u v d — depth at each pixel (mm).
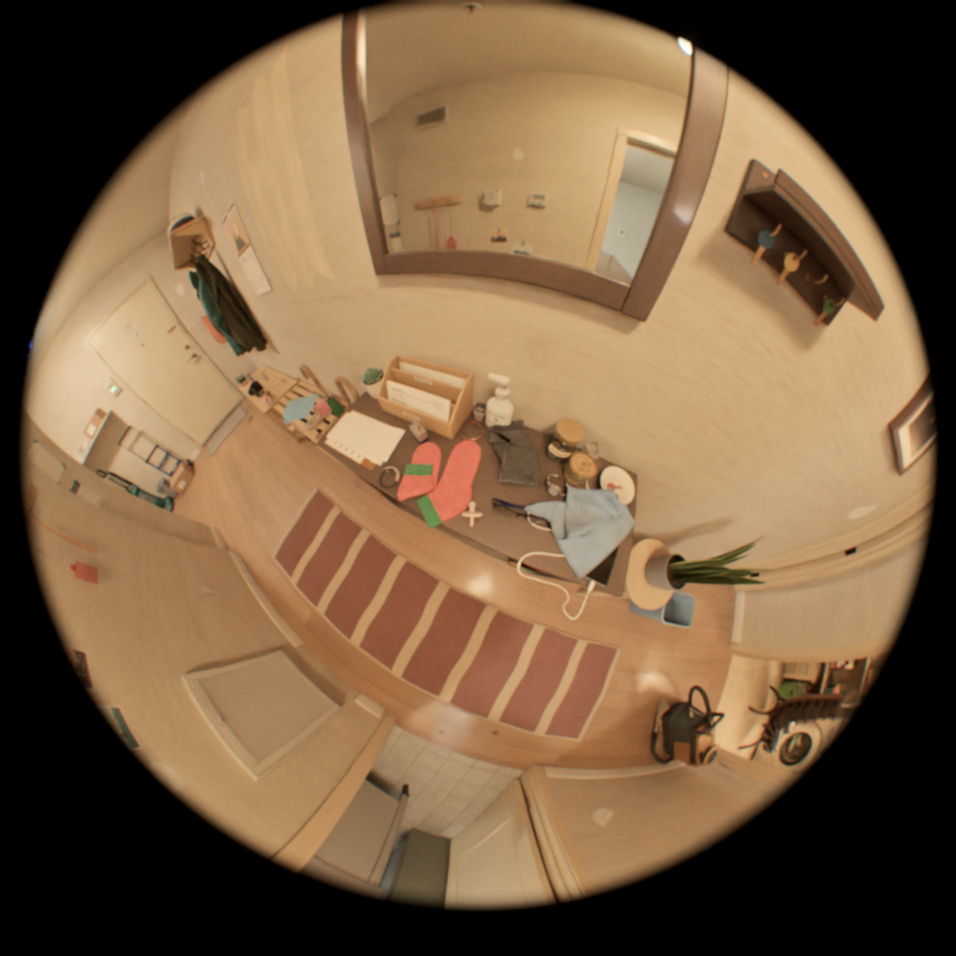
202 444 1360
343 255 317
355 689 591
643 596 555
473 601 929
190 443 1192
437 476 467
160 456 798
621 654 708
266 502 1139
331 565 973
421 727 508
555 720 525
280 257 341
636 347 267
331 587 902
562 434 420
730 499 346
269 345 977
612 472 466
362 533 1097
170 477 949
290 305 538
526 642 804
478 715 567
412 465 475
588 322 280
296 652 584
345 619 812
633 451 446
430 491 441
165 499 833
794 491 176
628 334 258
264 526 1038
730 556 314
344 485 1268
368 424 540
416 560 1044
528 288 279
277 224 235
